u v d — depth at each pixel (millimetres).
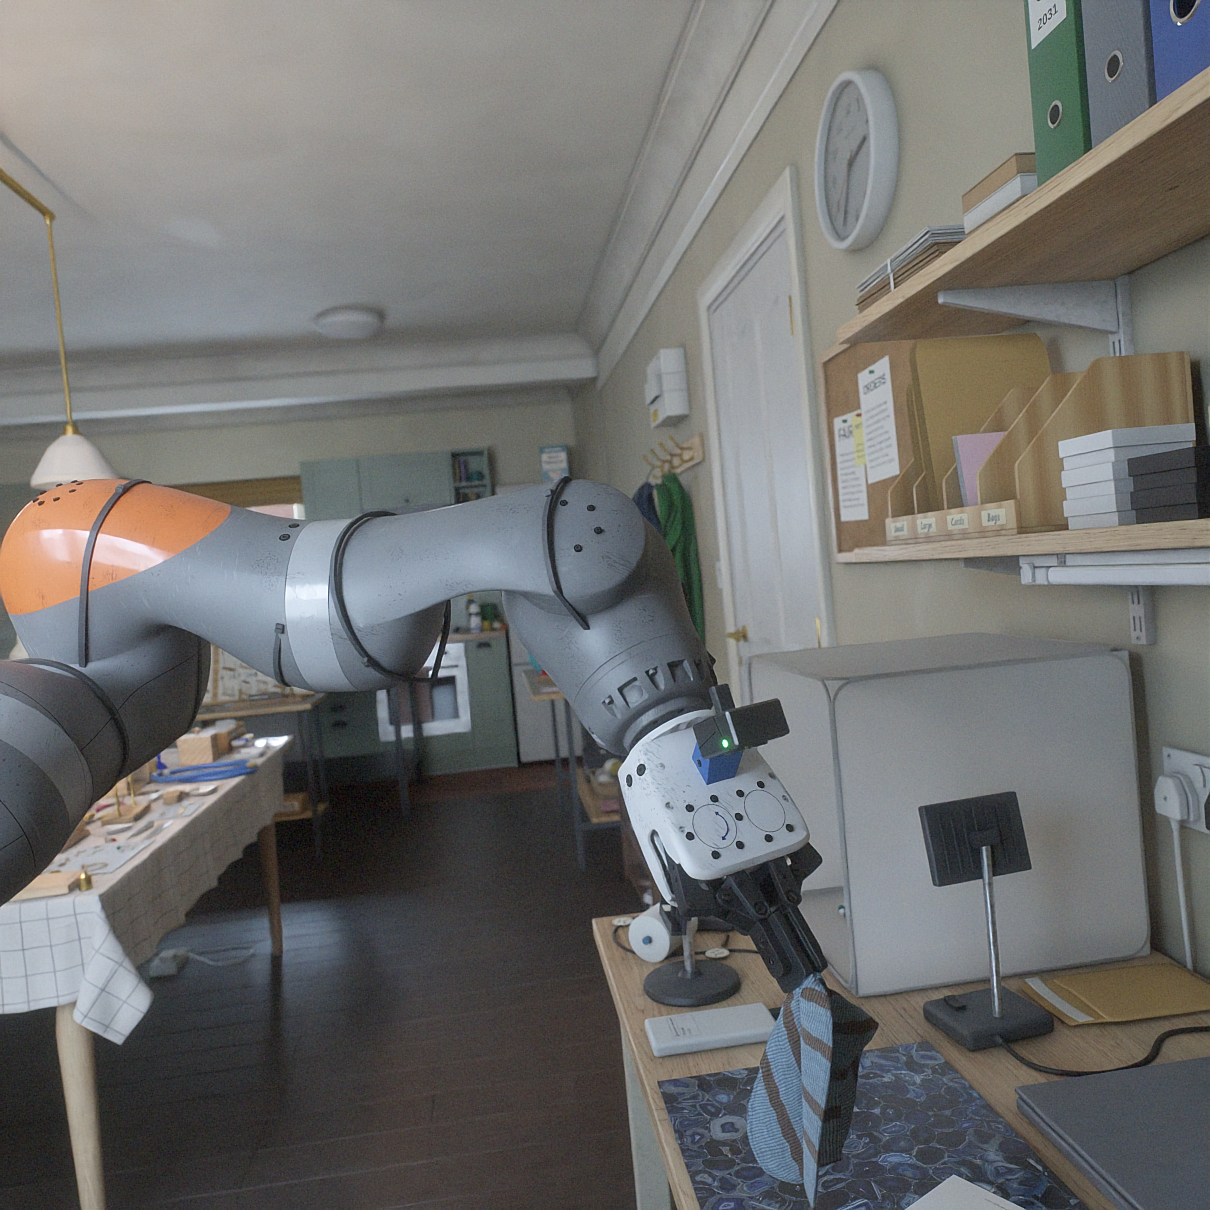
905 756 1136
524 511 698
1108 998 1061
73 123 2789
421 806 5796
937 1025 1044
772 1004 1141
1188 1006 1036
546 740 6681
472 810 5576
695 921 1337
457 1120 2381
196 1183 2219
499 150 3218
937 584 1724
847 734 1127
